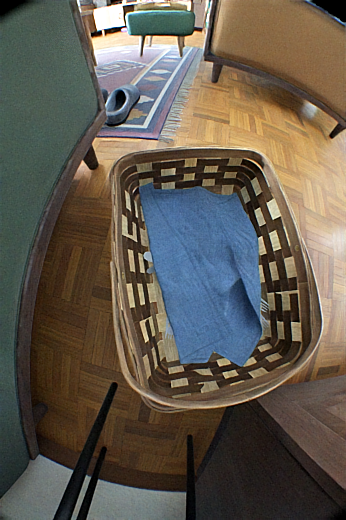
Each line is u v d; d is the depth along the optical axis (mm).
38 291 355
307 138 454
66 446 289
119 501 157
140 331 265
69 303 354
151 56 543
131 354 218
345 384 207
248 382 229
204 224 355
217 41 252
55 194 231
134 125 422
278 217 290
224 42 247
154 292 357
